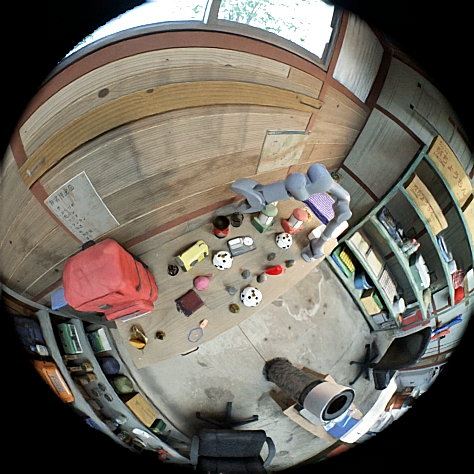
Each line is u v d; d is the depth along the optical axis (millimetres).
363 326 1330
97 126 206
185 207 712
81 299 261
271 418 673
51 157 142
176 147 444
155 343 525
